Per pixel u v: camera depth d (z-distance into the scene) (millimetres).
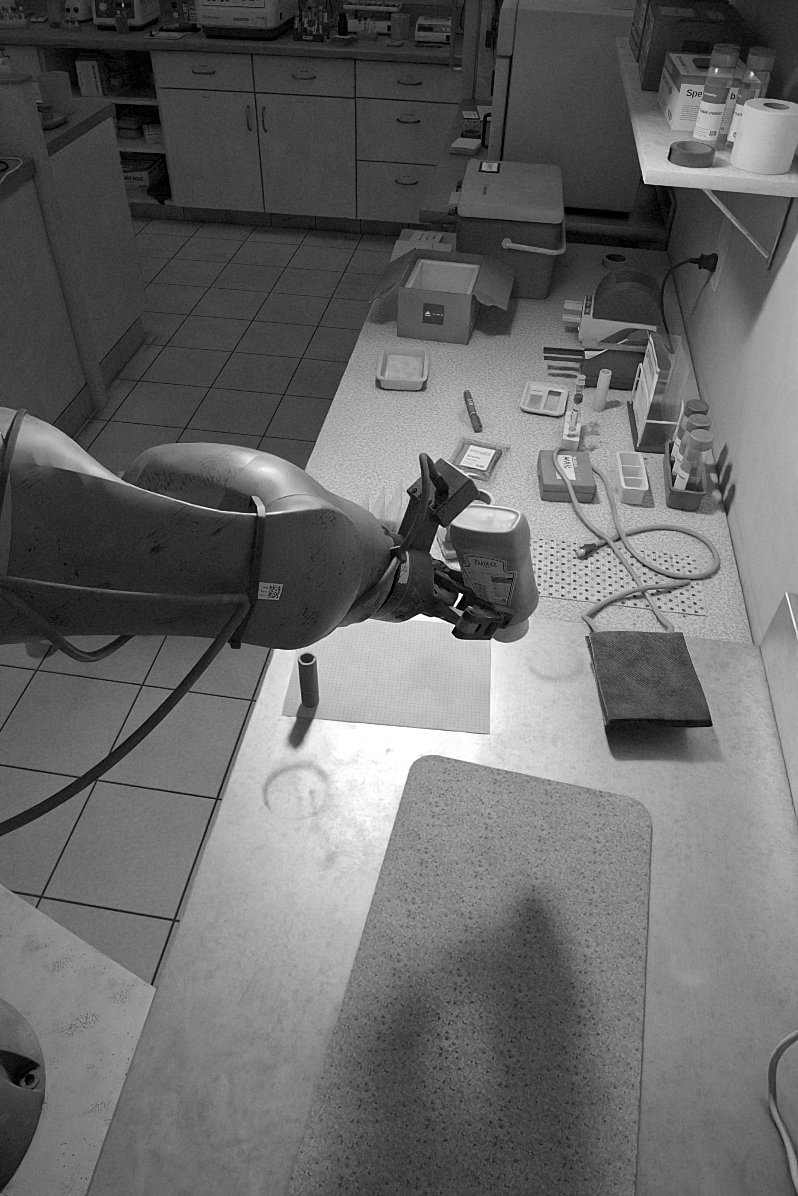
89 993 913
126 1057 866
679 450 1367
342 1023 742
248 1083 708
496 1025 743
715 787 936
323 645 1078
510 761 956
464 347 1756
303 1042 733
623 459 1433
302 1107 695
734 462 1365
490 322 1844
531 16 1944
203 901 826
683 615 1191
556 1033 739
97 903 1744
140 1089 702
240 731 2079
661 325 1857
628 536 1316
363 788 925
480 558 745
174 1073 712
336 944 798
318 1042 733
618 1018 749
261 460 544
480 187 1872
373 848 873
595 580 1237
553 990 767
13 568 416
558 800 915
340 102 3930
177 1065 716
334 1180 654
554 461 1378
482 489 1364
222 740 2055
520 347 1762
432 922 812
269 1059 722
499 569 746
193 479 520
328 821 894
